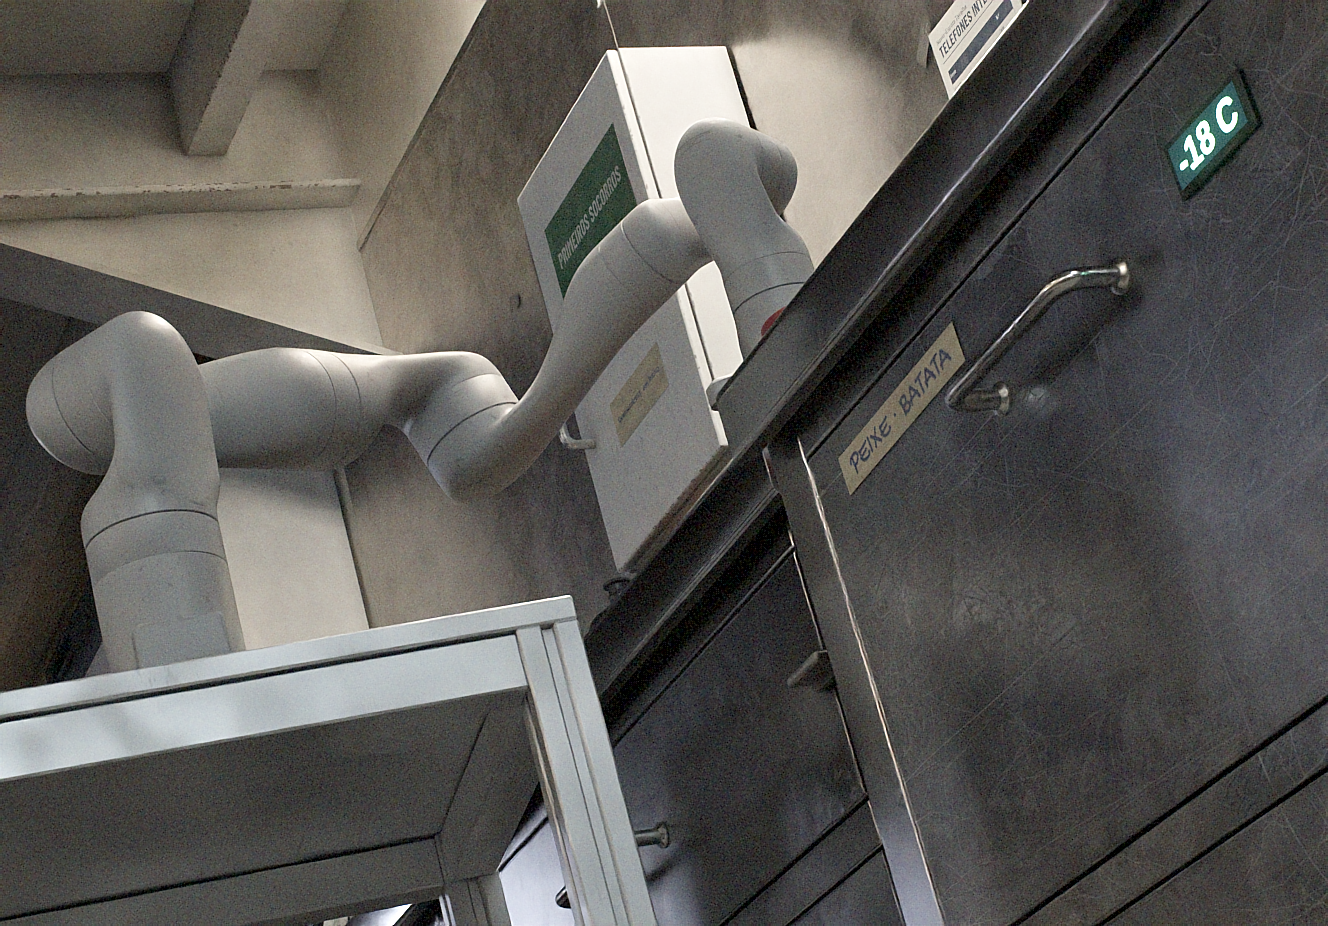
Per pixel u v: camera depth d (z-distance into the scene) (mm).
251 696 1815
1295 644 1384
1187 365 1444
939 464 1658
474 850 2141
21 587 5437
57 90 4203
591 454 3254
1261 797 1415
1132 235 1476
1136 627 1498
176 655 1995
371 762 2028
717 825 2056
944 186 1582
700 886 2086
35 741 1776
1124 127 1475
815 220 3063
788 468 1816
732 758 2027
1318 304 1351
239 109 4156
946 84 2805
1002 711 1617
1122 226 1483
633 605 2090
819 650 1904
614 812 1828
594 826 1829
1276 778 1404
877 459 1717
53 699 1787
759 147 2331
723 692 2032
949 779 1673
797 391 1753
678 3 3306
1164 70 1442
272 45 4031
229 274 4172
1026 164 1556
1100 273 1476
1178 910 1483
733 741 2024
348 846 2186
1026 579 1586
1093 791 1543
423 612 4149
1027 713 1595
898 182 1625
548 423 2434
